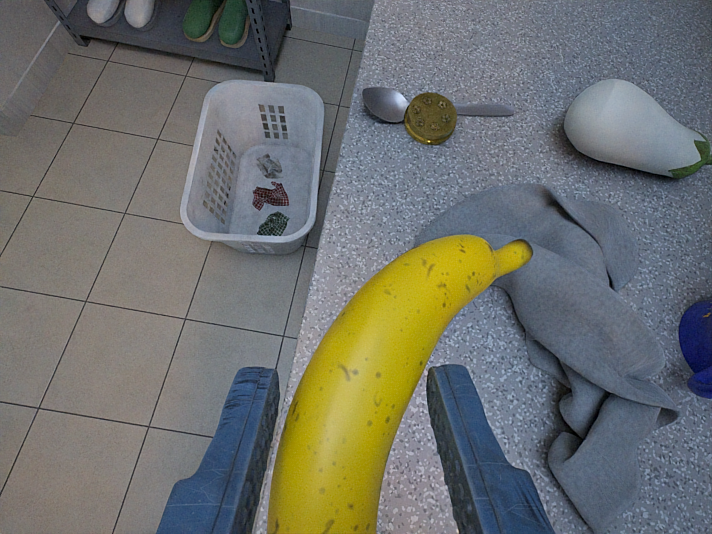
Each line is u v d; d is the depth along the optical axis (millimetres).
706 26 510
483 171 395
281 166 1411
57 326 1150
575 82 452
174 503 69
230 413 90
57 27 1439
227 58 1464
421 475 292
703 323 332
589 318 283
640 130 350
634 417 268
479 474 77
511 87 440
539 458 303
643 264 374
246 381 99
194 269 1250
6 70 1289
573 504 294
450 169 393
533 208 379
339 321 108
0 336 1126
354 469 91
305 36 1653
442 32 461
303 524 87
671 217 397
